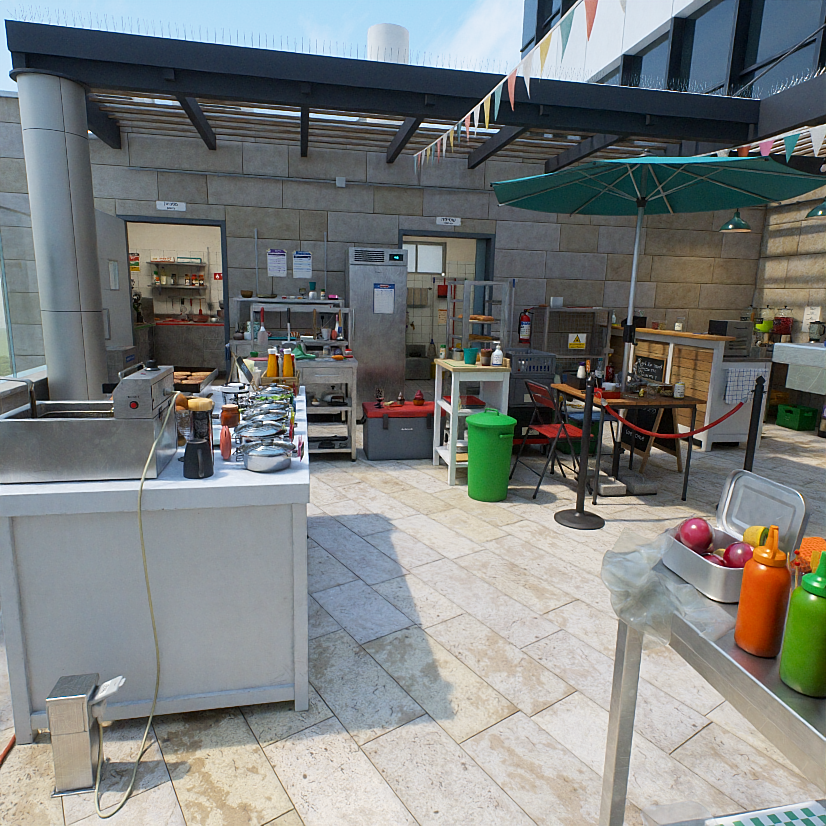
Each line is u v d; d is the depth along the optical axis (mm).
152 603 1822
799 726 730
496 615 2599
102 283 5387
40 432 1672
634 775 1752
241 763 1755
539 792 1681
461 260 9896
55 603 1765
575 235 7096
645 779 1739
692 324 7639
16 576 1720
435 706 2016
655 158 3665
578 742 1873
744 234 7530
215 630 1879
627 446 5034
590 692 2110
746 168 3676
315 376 4630
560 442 5085
